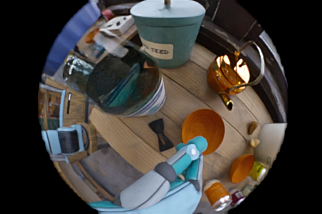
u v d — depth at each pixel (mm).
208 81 221
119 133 239
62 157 190
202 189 190
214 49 289
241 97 230
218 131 190
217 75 172
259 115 211
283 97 122
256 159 172
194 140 83
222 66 156
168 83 253
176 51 180
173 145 224
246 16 73
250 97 226
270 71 155
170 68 258
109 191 903
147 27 120
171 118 237
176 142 226
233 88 158
